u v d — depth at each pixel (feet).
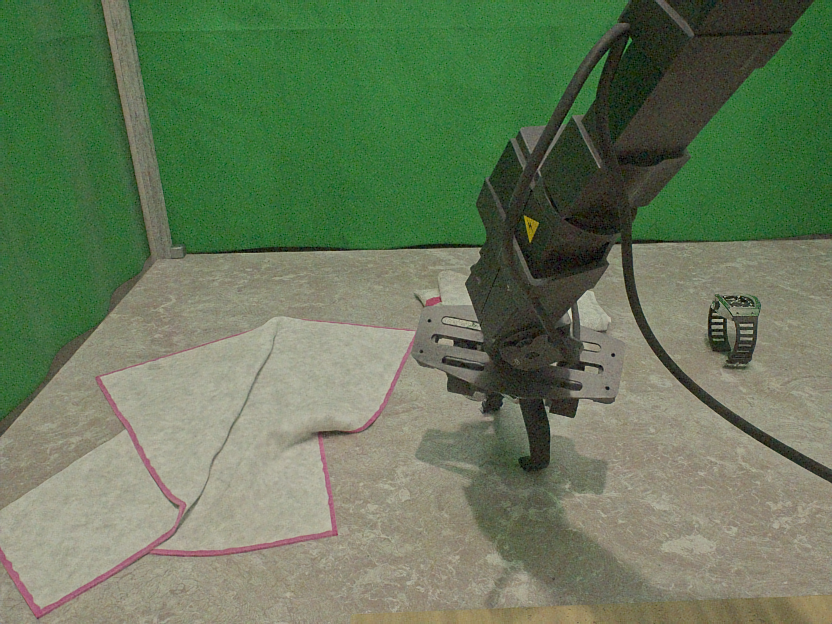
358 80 3.132
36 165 2.345
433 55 3.147
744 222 3.507
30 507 1.694
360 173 3.319
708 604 1.393
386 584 1.502
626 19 0.718
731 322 2.677
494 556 1.574
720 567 1.537
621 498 1.750
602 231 0.944
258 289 3.030
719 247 3.467
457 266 3.262
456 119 3.283
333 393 2.207
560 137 0.894
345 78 3.139
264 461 1.843
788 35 0.717
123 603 1.463
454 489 1.789
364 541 1.622
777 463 1.874
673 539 1.617
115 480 1.814
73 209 2.540
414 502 1.745
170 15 2.998
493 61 3.138
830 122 3.354
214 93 3.156
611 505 1.727
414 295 2.951
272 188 3.404
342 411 2.010
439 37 3.116
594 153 0.839
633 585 1.493
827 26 3.123
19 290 2.197
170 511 1.702
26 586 1.498
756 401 2.159
